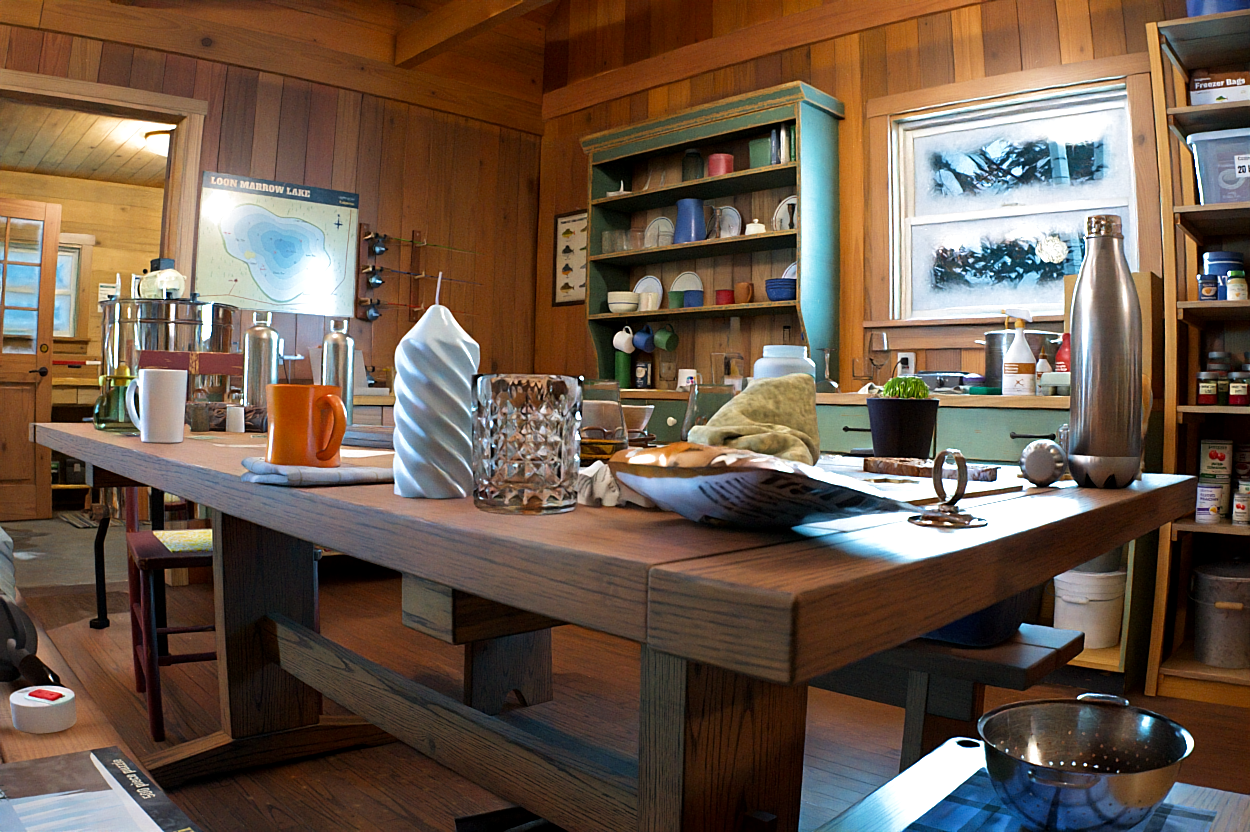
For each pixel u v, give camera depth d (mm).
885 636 436
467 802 1783
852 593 412
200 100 3639
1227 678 2213
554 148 4969
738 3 4050
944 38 3315
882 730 2242
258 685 1855
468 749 1312
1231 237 2574
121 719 2040
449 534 571
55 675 985
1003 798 702
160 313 2618
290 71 3933
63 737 866
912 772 895
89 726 910
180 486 973
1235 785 1690
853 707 2435
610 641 3151
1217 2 2257
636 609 453
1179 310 2362
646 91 4471
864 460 1073
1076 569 2630
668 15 4367
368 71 4228
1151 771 616
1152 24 2367
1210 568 2380
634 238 4494
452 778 1904
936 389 2902
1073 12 2932
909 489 810
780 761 1007
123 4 3329
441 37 4025
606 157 4245
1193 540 2644
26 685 1010
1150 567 2521
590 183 4318
